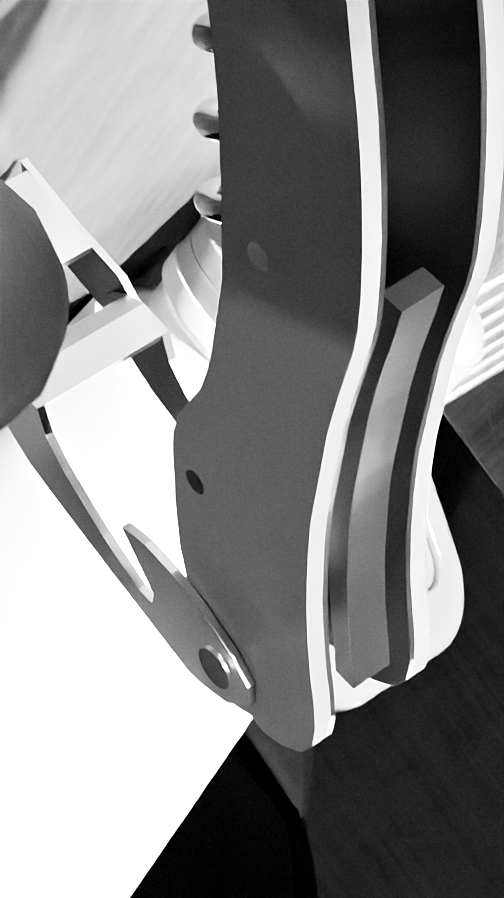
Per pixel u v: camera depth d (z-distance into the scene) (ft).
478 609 6.649
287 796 4.693
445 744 6.435
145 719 1.055
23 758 1.053
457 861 6.307
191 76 0.904
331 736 6.310
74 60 0.808
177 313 1.033
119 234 1.034
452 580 1.713
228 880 4.360
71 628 1.036
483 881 6.313
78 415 1.035
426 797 6.347
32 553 1.038
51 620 1.037
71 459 1.033
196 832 4.375
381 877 6.202
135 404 1.021
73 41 0.791
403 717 6.418
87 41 0.800
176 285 1.039
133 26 0.815
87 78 0.832
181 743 1.072
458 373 1.038
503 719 6.537
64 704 1.046
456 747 6.444
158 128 0.935
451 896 6.259
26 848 1.071
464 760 6.438
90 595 1.032
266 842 4.545
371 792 6.289
